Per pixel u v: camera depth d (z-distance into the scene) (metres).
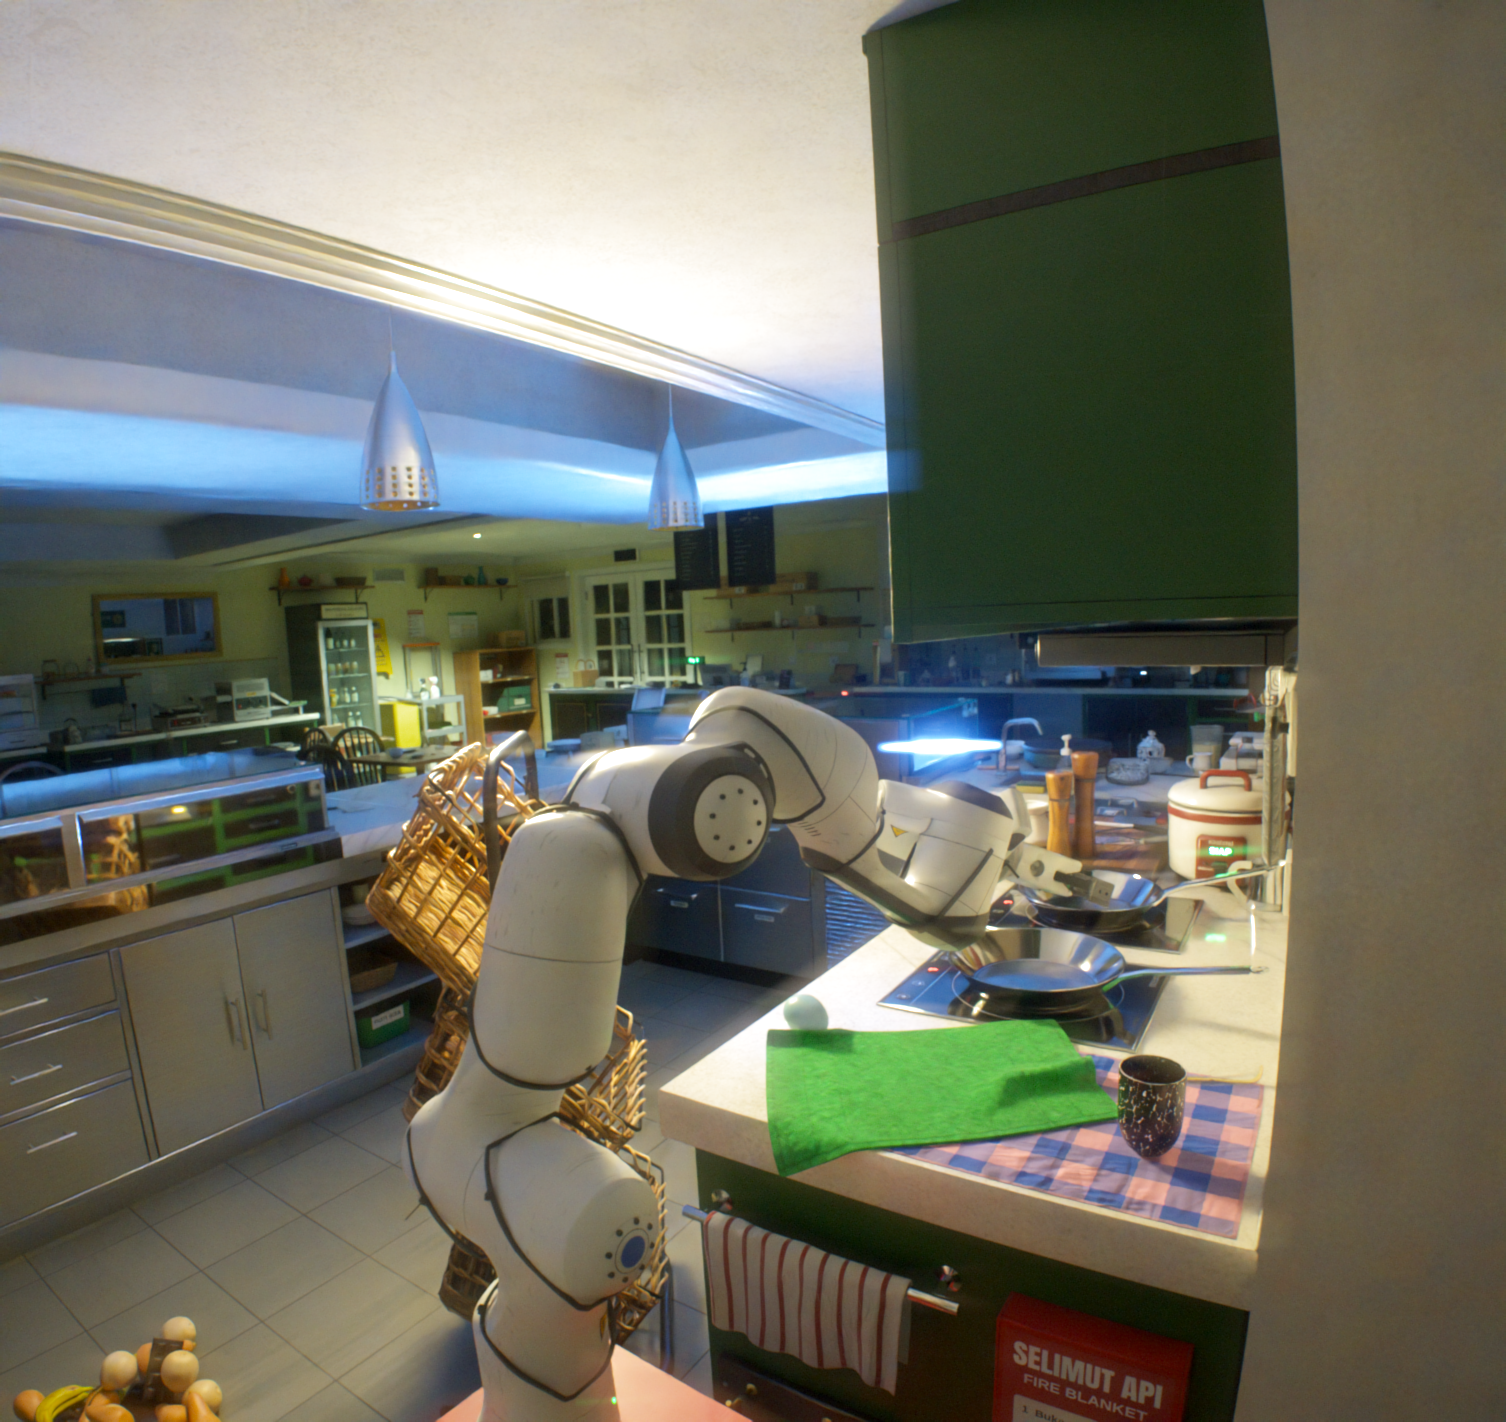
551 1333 0.655
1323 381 0.670
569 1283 0.602
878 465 3.584
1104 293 0.769
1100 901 1.155
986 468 0.849
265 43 0.778
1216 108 0.694
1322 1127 0.738
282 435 2.290
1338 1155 0.732
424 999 3.273
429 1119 0.717
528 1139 0.676
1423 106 0.596
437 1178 0.686
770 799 0.729
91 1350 1.762
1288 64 0.642
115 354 2.032
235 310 2.280
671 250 1.397
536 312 1.611
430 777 1.536
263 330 2.352
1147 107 0.723
